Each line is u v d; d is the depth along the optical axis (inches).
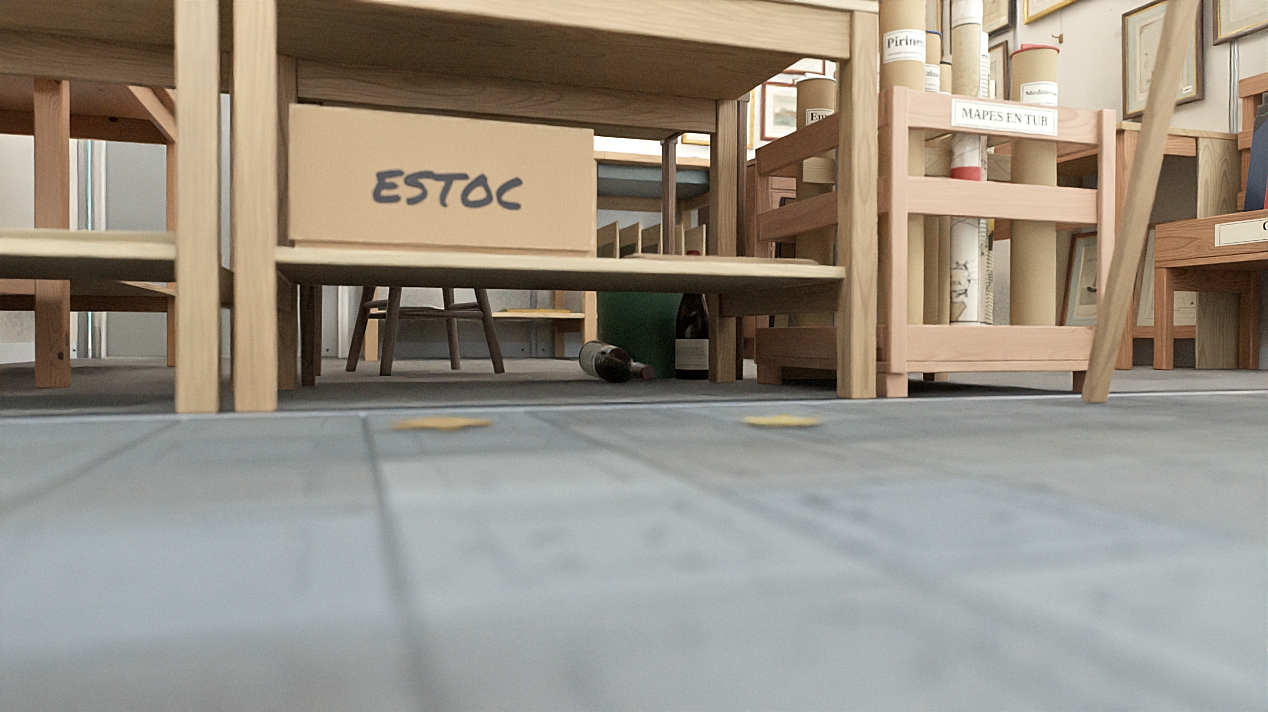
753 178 150.11
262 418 39.24
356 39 57.11
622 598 12.34
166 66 58.22
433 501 19.55
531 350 163.73
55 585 12.91
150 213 143.16
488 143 48.99
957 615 11.59
